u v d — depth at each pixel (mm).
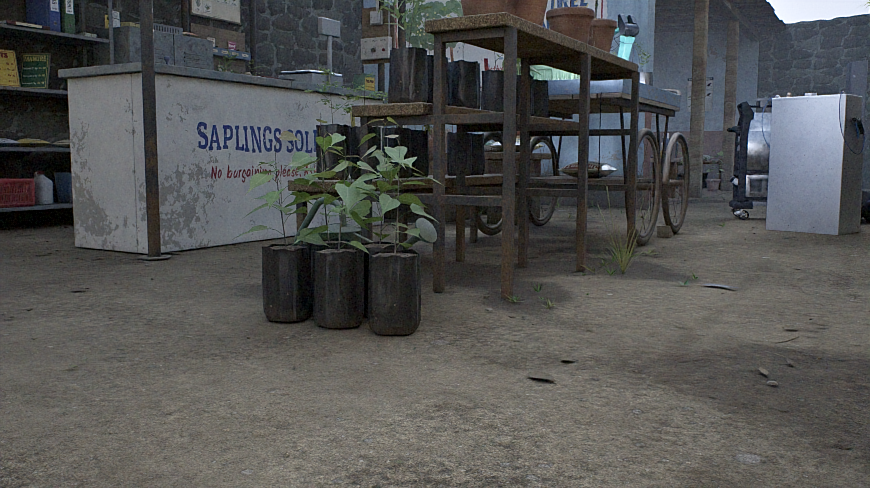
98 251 3653
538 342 1883
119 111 3527
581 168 2984
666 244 4039
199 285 2687
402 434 1242
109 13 5082
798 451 1171
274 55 7012
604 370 1629
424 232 2228
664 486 1050
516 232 4659
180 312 2219
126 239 3584
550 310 2279
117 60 5222
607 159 6942
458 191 3266
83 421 1295
